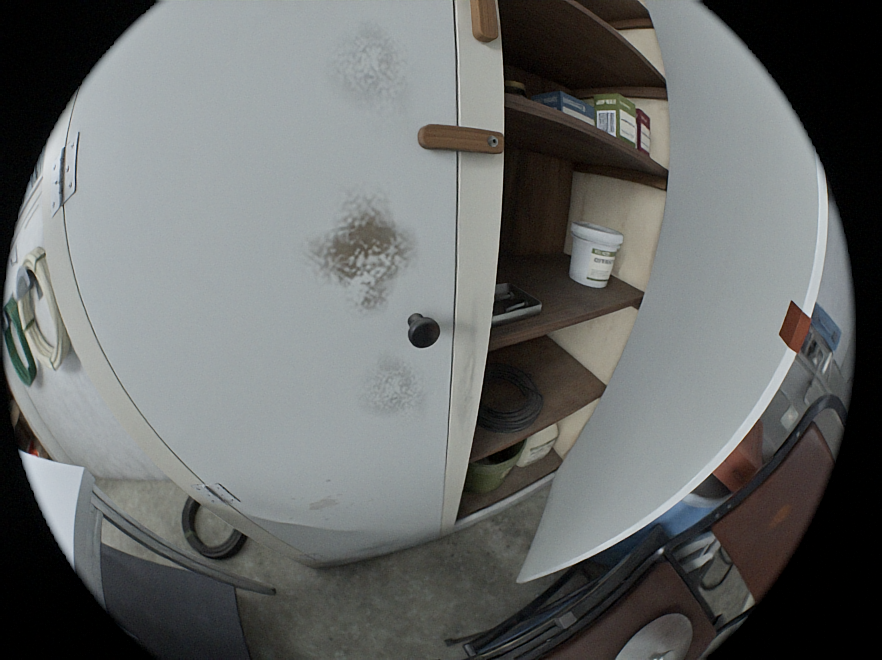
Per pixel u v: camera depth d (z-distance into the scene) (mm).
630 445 353
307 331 240
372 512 489
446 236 245
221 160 134
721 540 156
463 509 823
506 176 591
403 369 309
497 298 463
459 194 227
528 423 610
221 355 213
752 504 123
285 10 72
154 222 127
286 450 308
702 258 226
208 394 225
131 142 74
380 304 256
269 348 232
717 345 176
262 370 240
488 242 264
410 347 296
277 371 248
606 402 603
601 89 401
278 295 212
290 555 527
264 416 268
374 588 622
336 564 675
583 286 548
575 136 287
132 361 163
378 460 387
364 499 444
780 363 66
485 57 155
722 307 173
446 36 134
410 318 275
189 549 539
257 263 191
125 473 635
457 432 423
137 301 146
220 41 66
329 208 193
